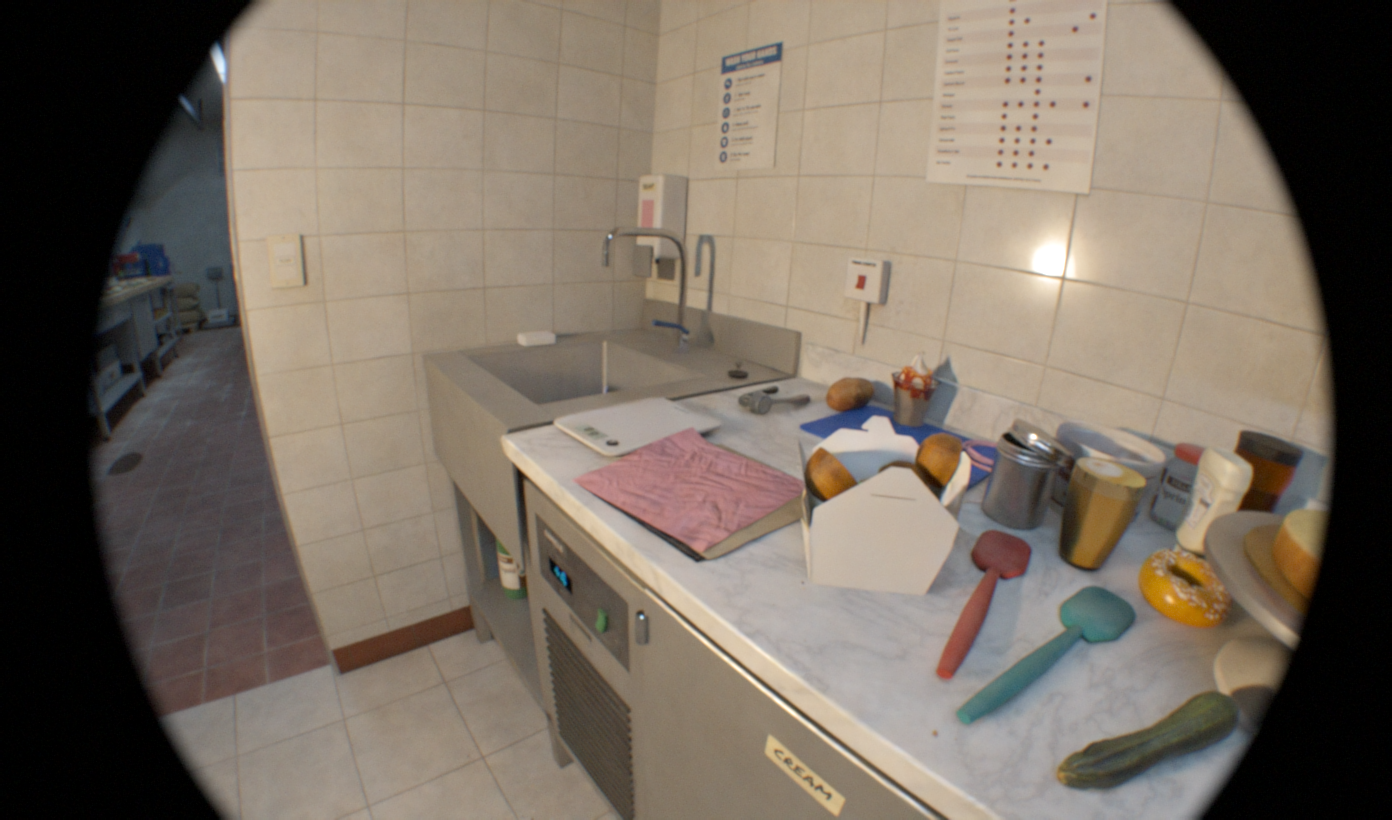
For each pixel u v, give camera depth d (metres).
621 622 0.653
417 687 1.327
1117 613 0.427
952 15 0.786
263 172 0.886
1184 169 0.593
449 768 1.106
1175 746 0.262
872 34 0.915
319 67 0.884
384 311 1.160
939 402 0.971
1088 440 0.688
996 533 0.570
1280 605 0.264
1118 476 0.483
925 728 0.331
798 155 1.122
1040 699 0.350
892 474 0.421
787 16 1.050
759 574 0.502
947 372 0.967
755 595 0.471
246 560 1.709
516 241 1.330
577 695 0.838
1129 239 0.678
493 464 0.917
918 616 0.448
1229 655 0.359
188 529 1.818
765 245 1.251
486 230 1.267
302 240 0.986
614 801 0.836
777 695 0.414
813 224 1.134
